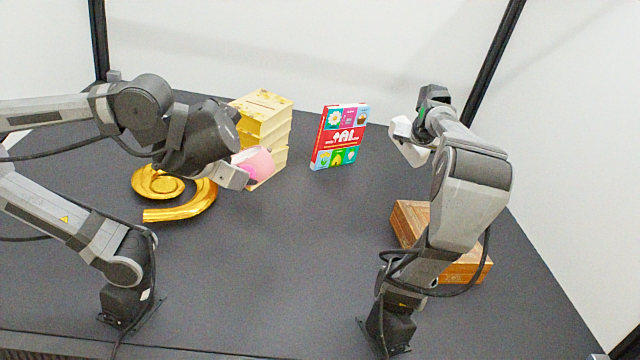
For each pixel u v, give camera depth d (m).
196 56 1.401
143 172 0.944
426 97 0.772
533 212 1.107
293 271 0.831
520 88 1.254
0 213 0.796
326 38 1.378
